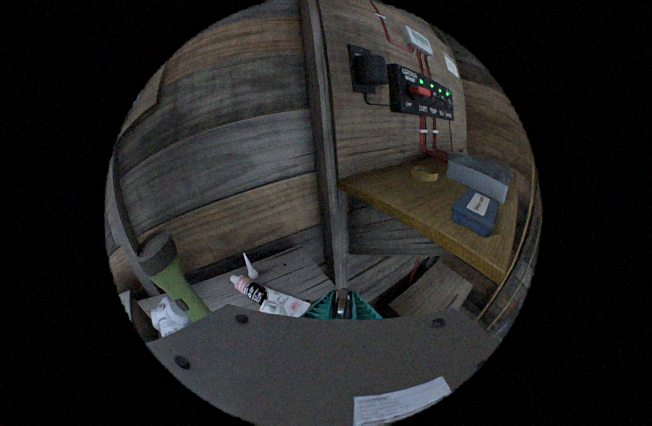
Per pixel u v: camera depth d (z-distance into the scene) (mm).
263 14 169
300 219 449
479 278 814
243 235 388
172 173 255
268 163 357
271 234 426
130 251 196
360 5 181
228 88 248
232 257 390
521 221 474
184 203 293
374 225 374
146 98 119
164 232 155
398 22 248
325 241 499
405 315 698
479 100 502
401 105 343
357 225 430
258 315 77
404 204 270
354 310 123
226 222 353
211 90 232
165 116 200
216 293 290
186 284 166
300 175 397
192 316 168
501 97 312
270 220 408
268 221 406
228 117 279
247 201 360
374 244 393
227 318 67
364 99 332
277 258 373
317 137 359
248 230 389
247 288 276
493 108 438
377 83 293
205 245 346
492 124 502
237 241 386
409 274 959
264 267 351
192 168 277
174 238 297
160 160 228
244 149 318
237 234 379
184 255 324
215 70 212
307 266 347
